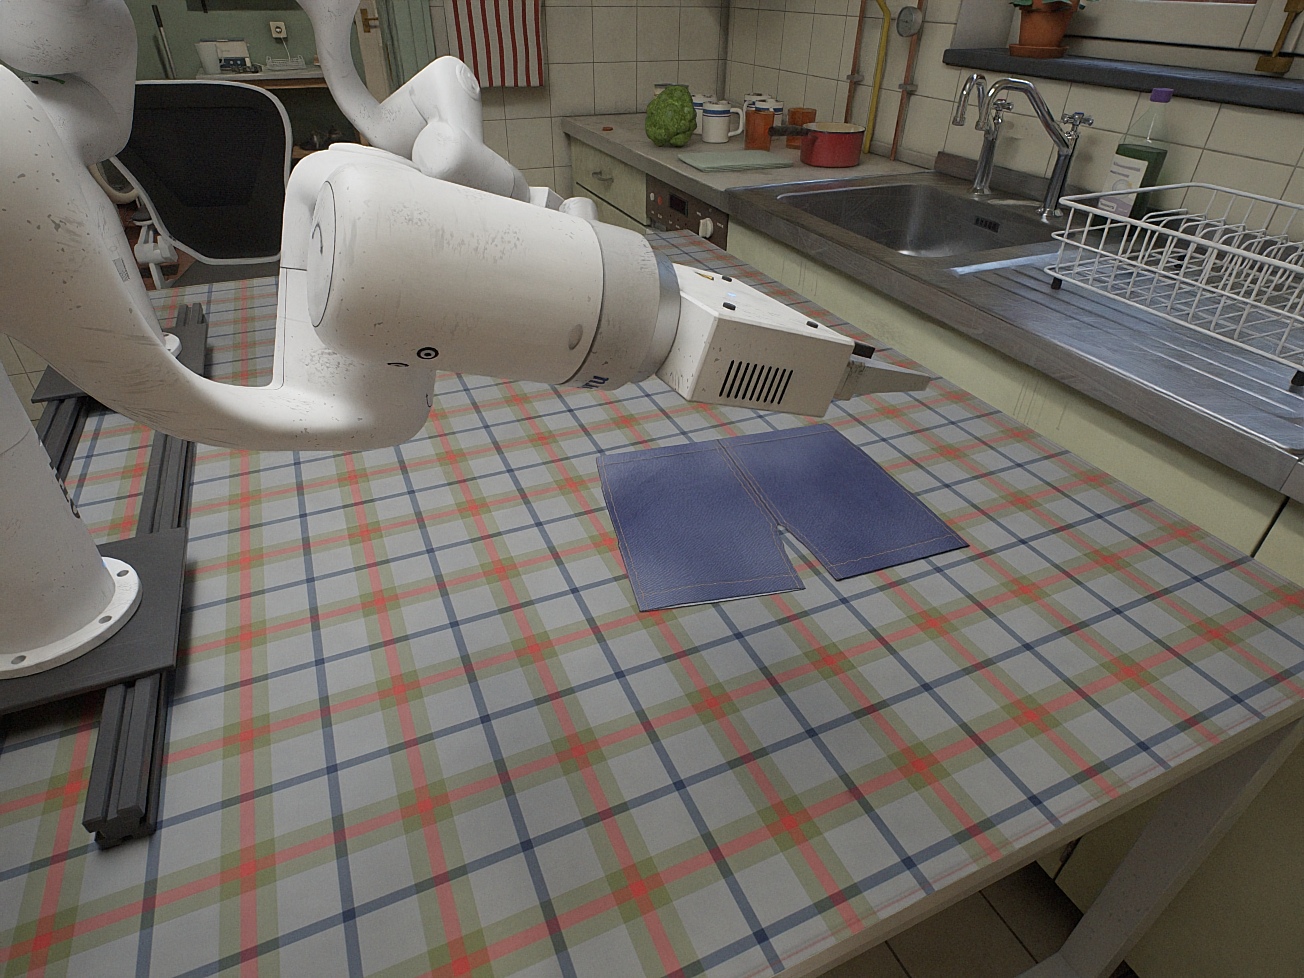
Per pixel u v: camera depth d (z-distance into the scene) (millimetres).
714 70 2533
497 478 802
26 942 412
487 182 869
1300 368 846
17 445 482
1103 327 1004
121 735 496
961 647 607
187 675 571
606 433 884
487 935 420
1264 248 1204
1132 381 855
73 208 233
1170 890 823
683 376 336
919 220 1708
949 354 1135
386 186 265
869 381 403
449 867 451
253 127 2076
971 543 720
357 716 542
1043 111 1351
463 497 772
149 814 464
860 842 468
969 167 1699
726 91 2558
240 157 2132
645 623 625
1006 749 527
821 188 1626
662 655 596
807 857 460
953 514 759
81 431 866
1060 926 1225
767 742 529
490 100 2303
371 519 739
